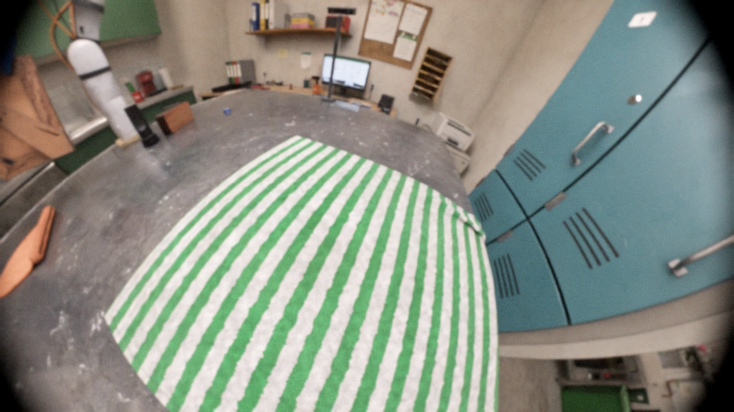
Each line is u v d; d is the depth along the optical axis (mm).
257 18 700
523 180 328
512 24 455
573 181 171
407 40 896
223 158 232
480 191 537
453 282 178
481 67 862
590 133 110
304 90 1305
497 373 98
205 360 66
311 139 334
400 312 143
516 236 317
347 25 814
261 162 241
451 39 777
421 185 305
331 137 360
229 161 230
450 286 174
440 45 852
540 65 422
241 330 96
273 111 426
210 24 631
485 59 792
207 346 74
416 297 157
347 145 348
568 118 170
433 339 128
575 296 118
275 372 82
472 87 1039
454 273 188
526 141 323
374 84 1319
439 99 1256
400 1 628
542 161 262
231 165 225
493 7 424
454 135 1117
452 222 256
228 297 110
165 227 123
